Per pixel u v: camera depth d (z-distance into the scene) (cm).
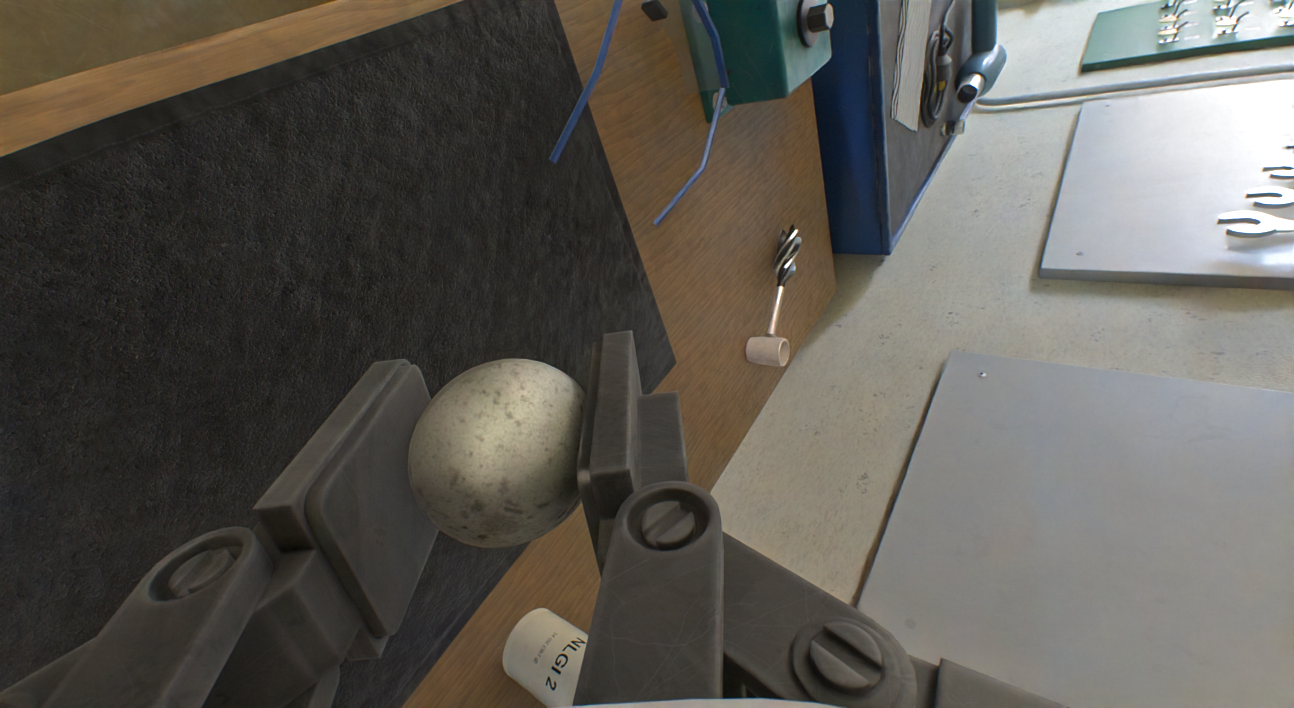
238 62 24.1
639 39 44.2
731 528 60.3
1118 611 42.3
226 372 25.0
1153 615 41.5
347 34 27.4
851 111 75.2
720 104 47.4
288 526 7.0
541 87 36.7
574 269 41.4
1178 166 85.1
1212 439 50.5
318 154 26.7
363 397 9.0
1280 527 43.6
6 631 20.7
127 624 5.9
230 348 25.0
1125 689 38.6
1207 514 45.8
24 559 20.8
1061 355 65.4
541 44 36.2
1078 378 59.9
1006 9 190.2
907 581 48.5
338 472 7.6
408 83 29.7
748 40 48.4
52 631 21.7
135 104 21.8
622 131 44.1
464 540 8.6
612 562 5.7
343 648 7.5
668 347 52.6
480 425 7.9
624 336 9.7
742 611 5.6
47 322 20.4
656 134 47.5
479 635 39.5
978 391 62.5
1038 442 55.3
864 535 55.0
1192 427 51.9
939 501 53.5
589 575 48.5
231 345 25.0
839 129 77.6
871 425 65.6
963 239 90.0
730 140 57.1
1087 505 49.1
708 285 57.6
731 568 6.1
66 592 21.9
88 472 21.9
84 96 20.7
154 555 23.9
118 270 21.7
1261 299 63.4
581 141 40.2
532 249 38.0
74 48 79.4
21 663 21.1
